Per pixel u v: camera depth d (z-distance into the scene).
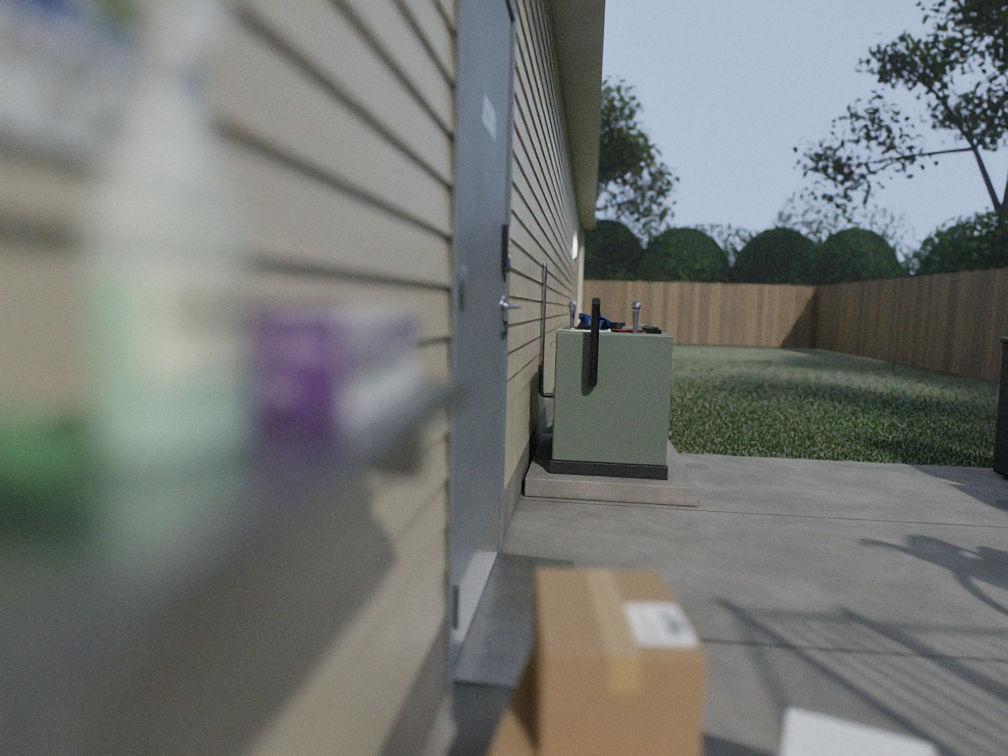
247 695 0.647
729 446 4.707
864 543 2.777
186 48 0.328
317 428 0.413
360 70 0.897
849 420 6.036
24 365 0.374
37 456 0.235
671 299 18.681
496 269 2.226
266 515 0.261
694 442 4.826
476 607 2.087
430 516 1.433
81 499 0.253
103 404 0.312
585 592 1.192
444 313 1.485
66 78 0.386
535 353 3.997
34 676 0.148
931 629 2.006
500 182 2.237
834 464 4.254
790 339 18.339
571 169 8.812
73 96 0.393
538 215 3.844
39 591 0.172
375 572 1.069
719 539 2.803
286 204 0.702
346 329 0.425
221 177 0.350
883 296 13.919
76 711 0.421
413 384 0.653
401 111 1.095
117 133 0.433
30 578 0.180
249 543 0.248
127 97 0.440
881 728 1.513
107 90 0.421
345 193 0.878
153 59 0.344
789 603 2.187
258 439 0.375
